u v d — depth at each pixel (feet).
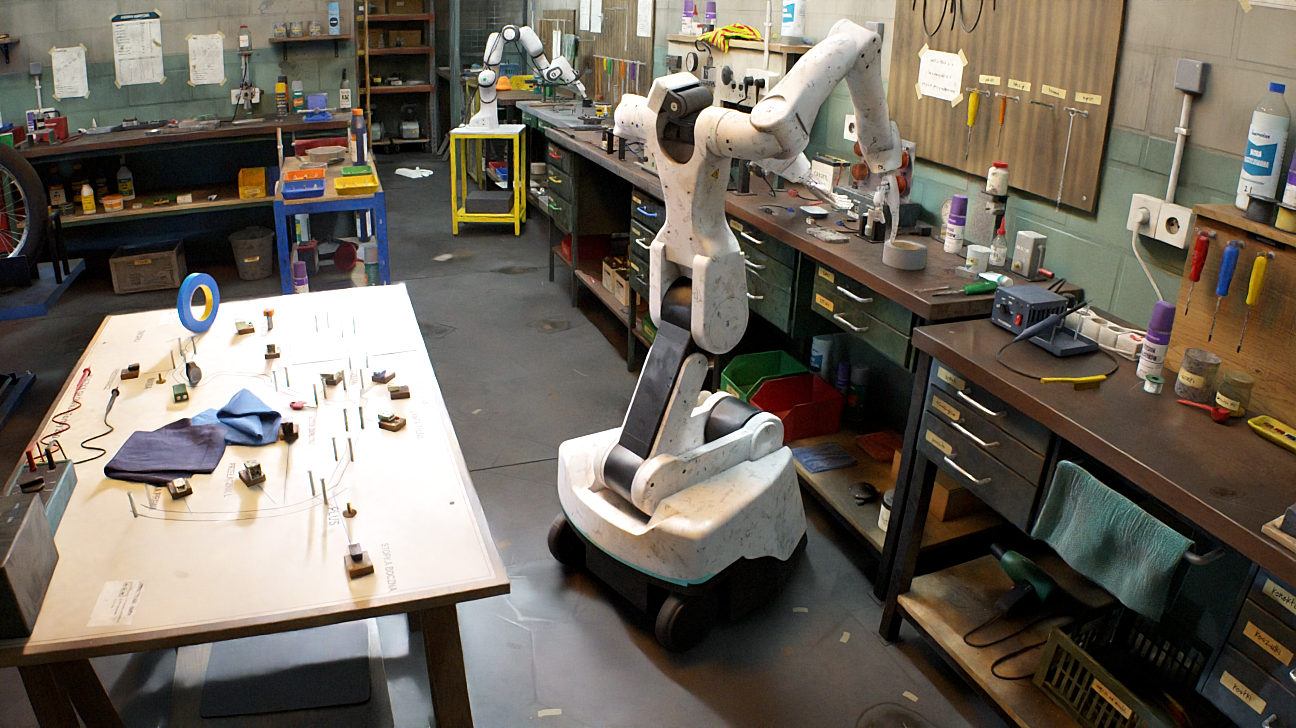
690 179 5.903
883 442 8.857
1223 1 4.933
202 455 3.999
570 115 16.381
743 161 9.060
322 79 15.677
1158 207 5.637
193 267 15.638
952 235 7.331
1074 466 4.325
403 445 4.279
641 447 6.540
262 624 2.938
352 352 5.359
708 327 6.266
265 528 3.504
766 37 9.370
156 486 3.731
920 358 6.418
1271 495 3.726
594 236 14.353
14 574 2.621
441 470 4.072
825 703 6.106
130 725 5.297
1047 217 6.906
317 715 4.485
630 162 11.239
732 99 10.492
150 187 15.069
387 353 5.374
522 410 10.515
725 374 10.014
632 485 6.469
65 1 13.067
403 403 4.727
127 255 14.627
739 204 8.745
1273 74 4.688
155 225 15.381
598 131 14.039
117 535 3.334
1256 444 4.258
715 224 6.169
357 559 3.292
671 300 6.495
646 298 10.623
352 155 10.647
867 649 6.682
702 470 6.779
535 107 17.631
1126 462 4.135
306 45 15.299
